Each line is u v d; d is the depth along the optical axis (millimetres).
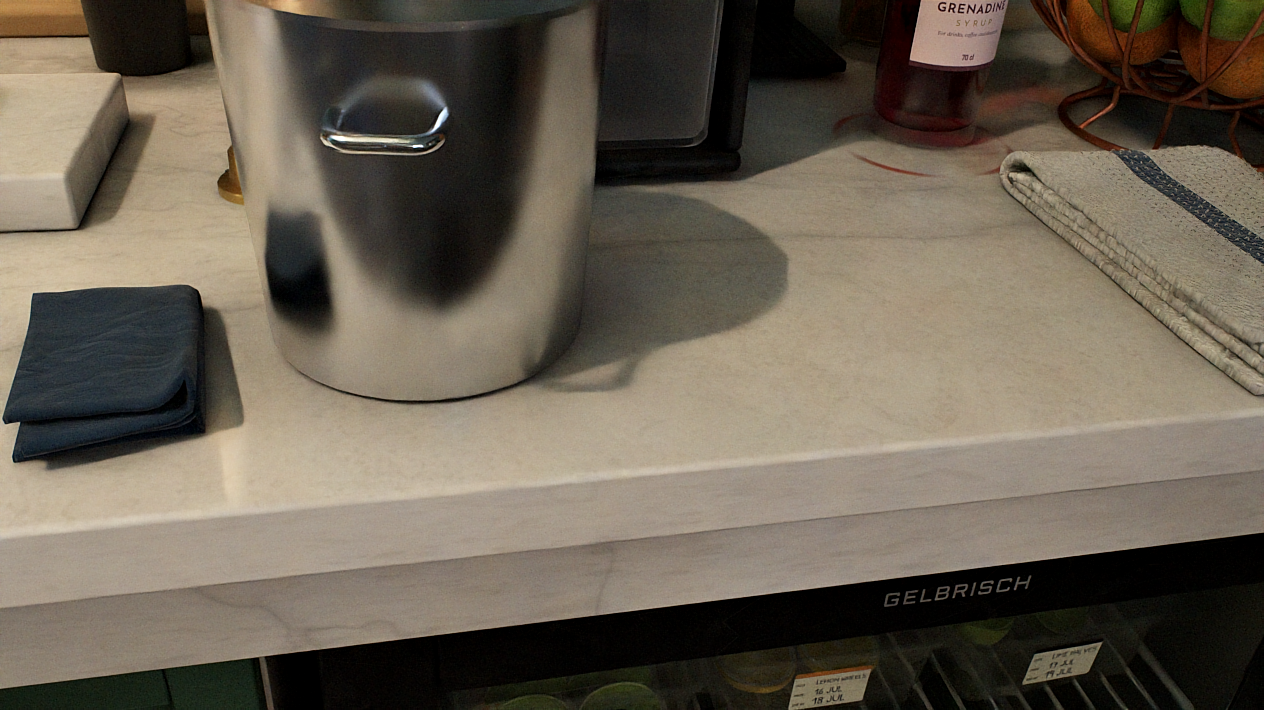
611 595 464
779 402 459
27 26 785
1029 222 622
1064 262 582
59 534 375
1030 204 631
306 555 402
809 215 613
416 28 356
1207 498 515
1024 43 917
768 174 658
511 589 449
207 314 492
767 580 479
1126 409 469
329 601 432
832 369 482
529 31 374
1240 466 489
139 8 715
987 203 640
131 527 380
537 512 415
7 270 515
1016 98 799
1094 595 569
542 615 461
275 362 463
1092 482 474
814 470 435
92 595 391
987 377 484
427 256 405
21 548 374
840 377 477
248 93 387
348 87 367
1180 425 467
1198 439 474
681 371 475
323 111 374
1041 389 478
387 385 437
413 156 382
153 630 421
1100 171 633
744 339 499
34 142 564
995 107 780
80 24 793
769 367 481
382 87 367
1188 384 488
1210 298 509
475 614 452
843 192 642
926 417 456
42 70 737
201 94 717
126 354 434
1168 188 622
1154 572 569
